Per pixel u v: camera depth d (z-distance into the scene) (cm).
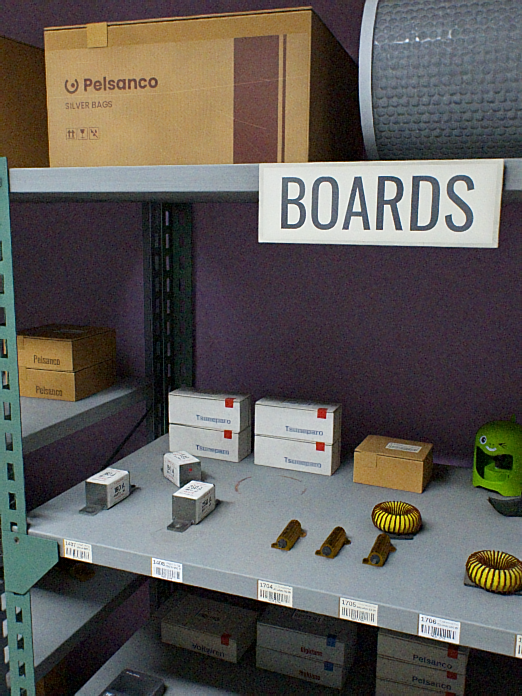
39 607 113.5
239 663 110.9
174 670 109.0
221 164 68.3
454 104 70.6
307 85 68.5
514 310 103.7
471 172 59.1
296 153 69.9
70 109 76.6
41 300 135.2
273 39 68.7
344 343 114.2
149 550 80.2
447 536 84.6
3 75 95.3
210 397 109.6
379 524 84.6
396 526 83.6
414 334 109.8
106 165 76.4
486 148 73.8
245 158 71.6
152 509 91.5
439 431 110.9
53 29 75.7
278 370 119.3
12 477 87.2
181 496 87.0
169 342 122.9
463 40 68.5
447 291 106.8
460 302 106.4
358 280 111.6
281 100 69.5
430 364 109.6
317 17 70.1
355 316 112.8
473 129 71.9
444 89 70.2
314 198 64.5
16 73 97.5
